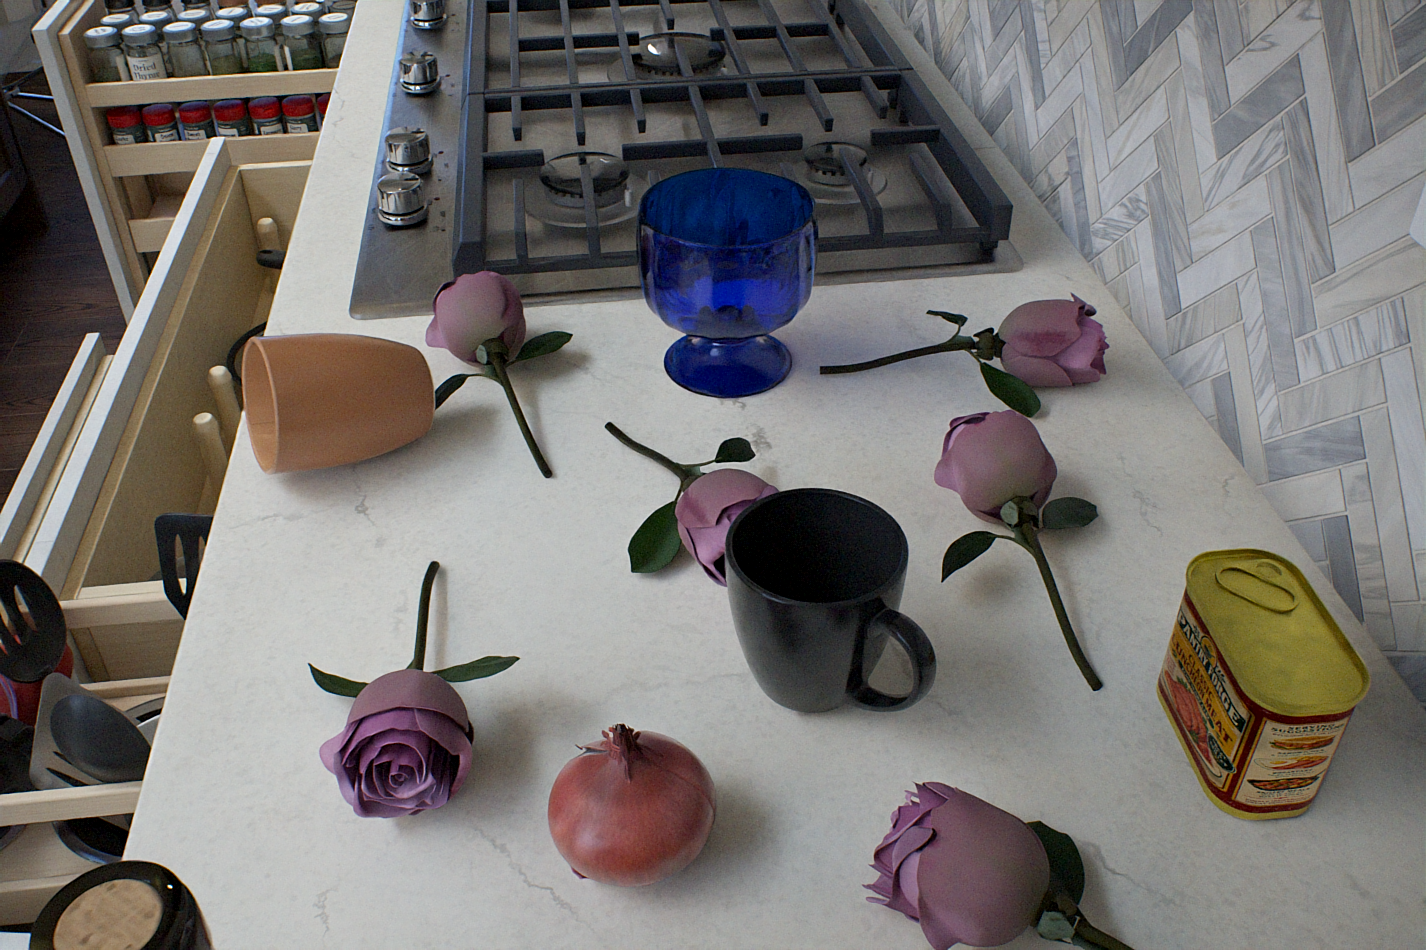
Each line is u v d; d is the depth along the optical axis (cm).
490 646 69.2
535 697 66.3
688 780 55.6
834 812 60.4
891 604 59.9
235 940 55.1
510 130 122.9
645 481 80.6
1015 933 52.1
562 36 130.8
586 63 137.2
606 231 106.0
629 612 71.2
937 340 93.7
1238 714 56.9
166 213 202.6
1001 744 63.6
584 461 82.3
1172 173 86.8
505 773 62.3
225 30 178.9
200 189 163.7
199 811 60.6
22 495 161.2
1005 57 116.8
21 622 93.1
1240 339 79.9
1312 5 69.0
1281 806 59.0
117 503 119.8
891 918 55.9
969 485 74.5
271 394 82.0
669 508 75.7
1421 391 62.9
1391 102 63.2
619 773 54.6
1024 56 111.9
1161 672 65.2
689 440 84.0
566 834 54.8
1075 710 65.3
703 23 147.2
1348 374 68.9
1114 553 74.9
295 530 77.0
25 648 93.1
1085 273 101.5
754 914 56.1
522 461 82.3
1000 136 119.8
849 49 127.2
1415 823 59.5
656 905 56.5
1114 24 93.5
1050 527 73.9
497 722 64.9
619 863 53.8
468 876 57.7
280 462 76.3
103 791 82.0
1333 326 69.9
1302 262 72.3
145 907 22.8
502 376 85.6
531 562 74.6
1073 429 84.7
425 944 55.0
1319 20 68.5
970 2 124.6
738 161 116.8
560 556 75.0
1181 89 84.5
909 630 58.2
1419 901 56.2
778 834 59.4
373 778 58.3
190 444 144.1
